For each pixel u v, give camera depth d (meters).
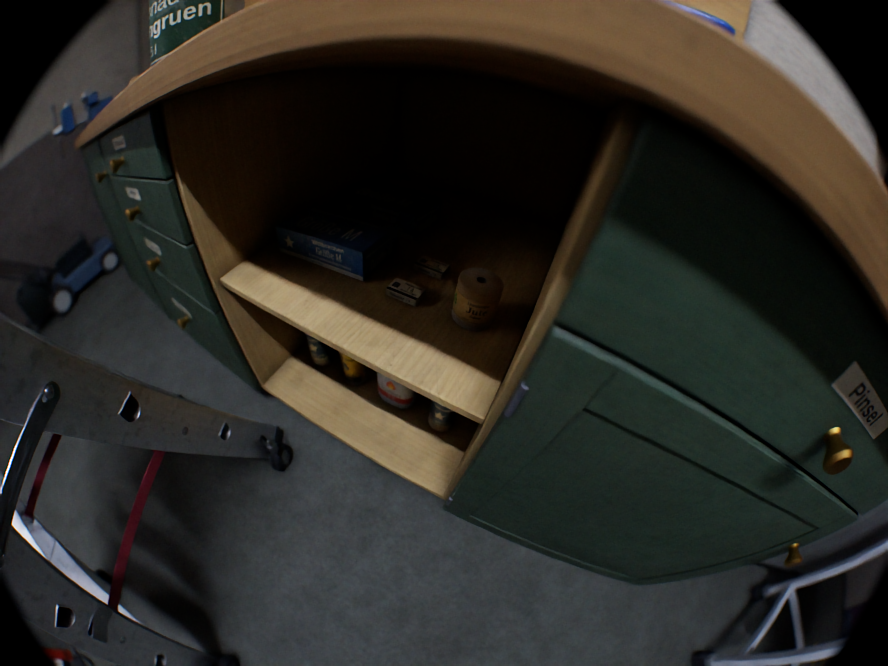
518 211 0.802
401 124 0.745
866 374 0.069
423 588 0.611
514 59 0.097
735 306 0.124
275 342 0.744
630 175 0.116
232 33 0.098
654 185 0.113
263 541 0.612
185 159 0.303
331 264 0.524
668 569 0.409
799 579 0.352
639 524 0.333
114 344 0.863
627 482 0.283
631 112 0.106
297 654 0.451
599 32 0.061
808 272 0.081
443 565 0.652
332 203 0.700
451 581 0.629
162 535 0.533
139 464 0.629
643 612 0.567
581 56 0.073
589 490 0.327
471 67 0.223
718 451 0.190
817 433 0.119
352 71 0.483
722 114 0.059
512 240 0.690
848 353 0.078
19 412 0.091
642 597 0.598
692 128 0.083
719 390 0.162
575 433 0.269
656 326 0.163
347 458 0.795
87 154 0.403
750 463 0.176
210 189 0.379
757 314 0.117
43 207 0.622
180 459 0.682
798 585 0.342
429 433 0.749
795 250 0.081
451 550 0.679
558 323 0.209
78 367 0.176
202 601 0.464
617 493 0.305
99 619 0.124
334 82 0.466
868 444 0.077
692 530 0.288
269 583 0.549
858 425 0.084
